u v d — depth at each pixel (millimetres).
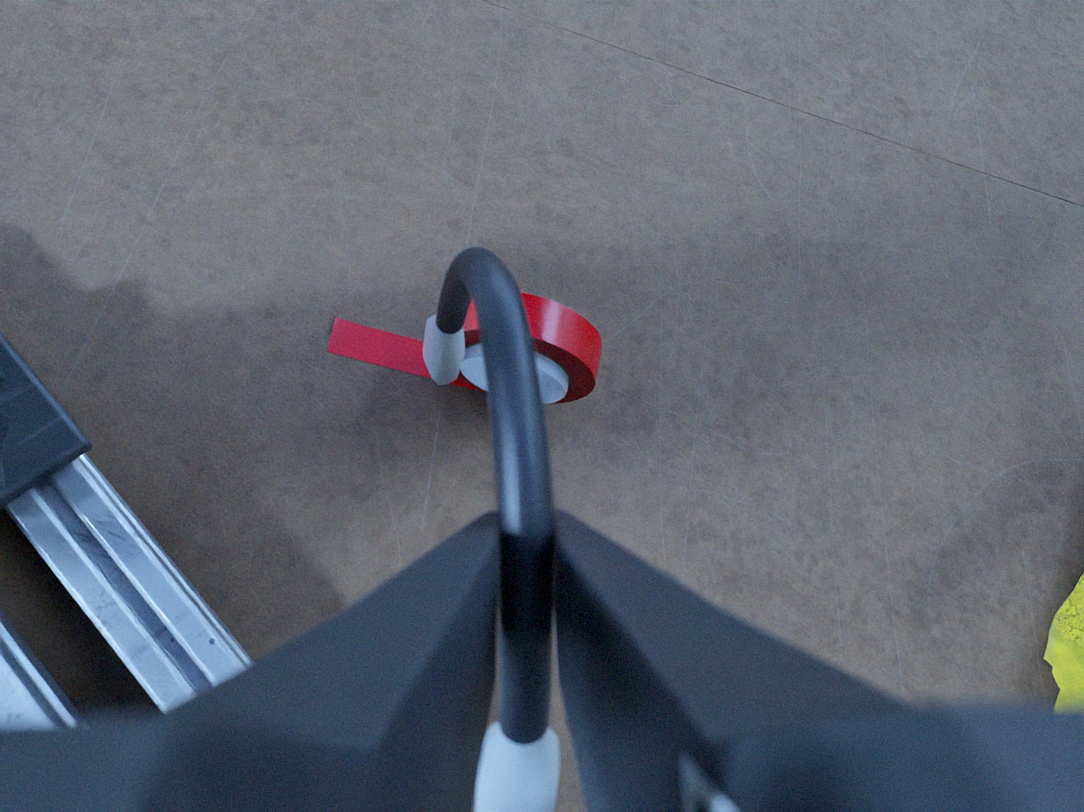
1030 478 270
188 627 182
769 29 332
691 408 254
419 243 258
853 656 233
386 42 287
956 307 293
